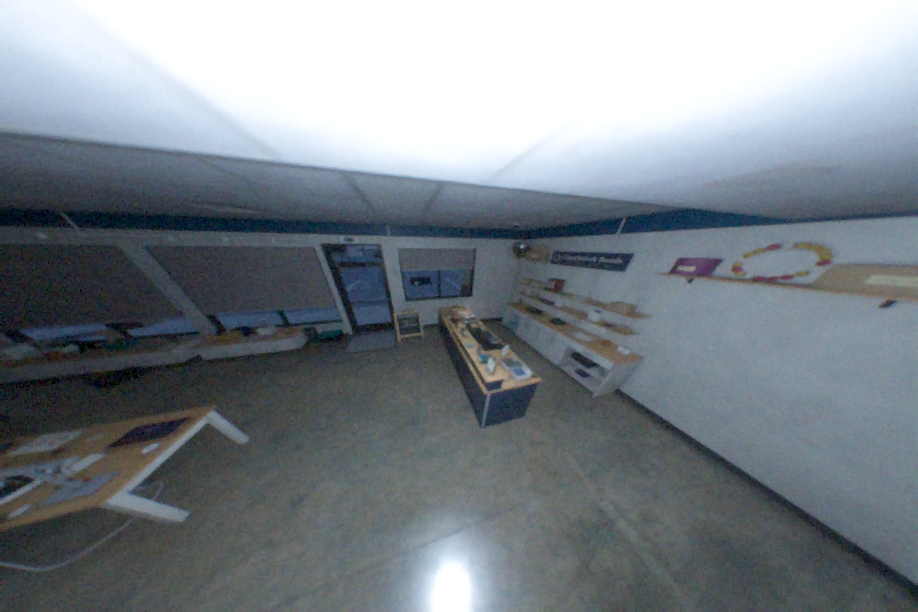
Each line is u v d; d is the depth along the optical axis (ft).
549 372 9.642
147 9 0.567
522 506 4.622
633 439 6.285
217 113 0.995
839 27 0.592
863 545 3.853
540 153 1.395
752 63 0.709
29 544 3.952
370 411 7.238
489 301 15.331
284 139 1.250
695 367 5.853
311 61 0.720
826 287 3.517
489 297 15.108
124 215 7.651
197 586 3.489
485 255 13.025
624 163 1.538
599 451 5.900
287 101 0.920
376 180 3.516
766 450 4.815
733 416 5.259
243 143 1.303
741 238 4.759
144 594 3.403
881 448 3.586
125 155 2.608
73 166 2.996
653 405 7.057
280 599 3.370
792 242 4.144
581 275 9.240
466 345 6.740
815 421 4.160
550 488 4.975
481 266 13.401
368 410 7.281
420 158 1.496
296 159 1.528
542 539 4.101
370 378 9.051
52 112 1.015
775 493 4.766
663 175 1.777
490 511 4.527
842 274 3.374
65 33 0.632
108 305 9.105
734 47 0.654
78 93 0.884
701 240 5.397
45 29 0.621
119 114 1.024
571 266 9.727
